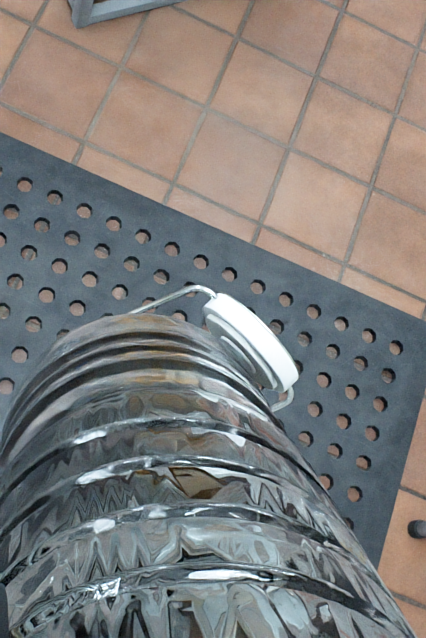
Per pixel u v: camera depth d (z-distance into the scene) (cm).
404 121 163.6
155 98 152.5
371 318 149.0
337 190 155.9
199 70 156.2
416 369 148.6
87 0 146.0
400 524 141.0
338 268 151.5
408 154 161.7
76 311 138.3
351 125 160.5
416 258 155.8
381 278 152.9
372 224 155.6
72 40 151.8
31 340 134.1
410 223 157.5
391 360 147.7
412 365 148.3
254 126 155.6
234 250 146.8
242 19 161.5
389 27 169.0
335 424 142.0
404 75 166.6
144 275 141.5
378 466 141.7
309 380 143.1
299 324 145.5
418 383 148.2
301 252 150.7
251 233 149.4
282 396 142.4
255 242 149.1
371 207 156.6
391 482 142.0
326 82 161.9
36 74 148.3
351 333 147.3
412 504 142.4
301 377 142.9
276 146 155.5
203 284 143.5
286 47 162.0
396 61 167.1
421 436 146.2
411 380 147.7
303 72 161.3
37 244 138.7
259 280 146.4
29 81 147.7
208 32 158.9
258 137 155.1
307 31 164.2
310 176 155.4
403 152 161.6
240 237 148.7
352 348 146.6
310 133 157.9
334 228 153.6
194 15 159.2
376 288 152.1
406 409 146.1
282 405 32.5
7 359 132.4
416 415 146.8
